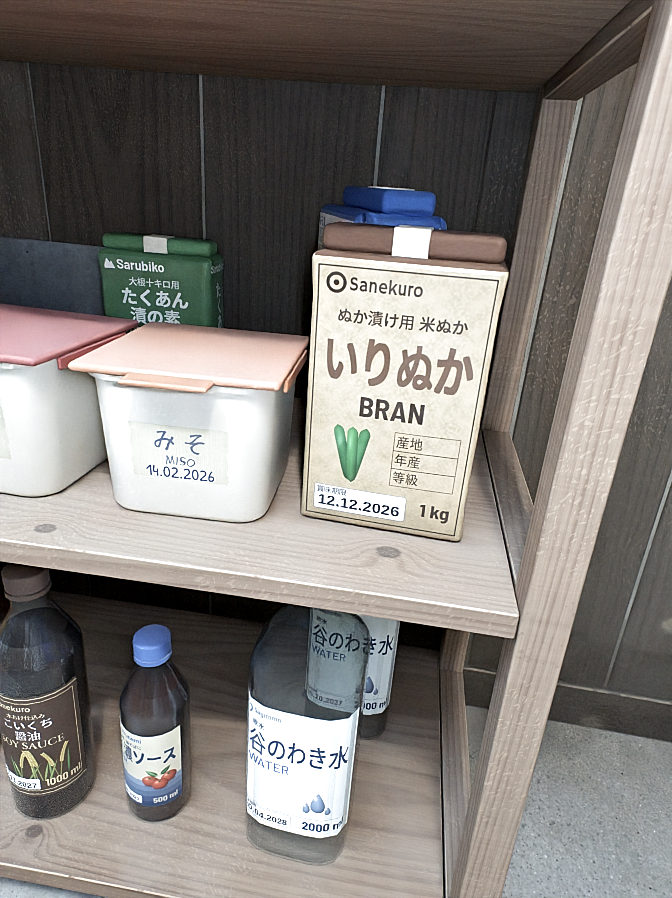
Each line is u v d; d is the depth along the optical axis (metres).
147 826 0.618
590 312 0.321
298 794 0.555
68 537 0.440
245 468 0.447
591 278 0.328
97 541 0.437
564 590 0.380
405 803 0.658
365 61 0.508
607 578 0.802
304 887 0.576
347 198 0.606
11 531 0.442
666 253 0.299
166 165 0.688
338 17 0.382
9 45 0.575
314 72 0.574
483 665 0.887
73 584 0.947
